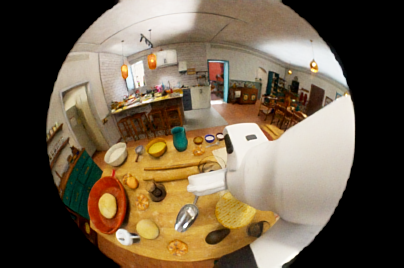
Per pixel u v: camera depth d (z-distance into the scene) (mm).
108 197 256
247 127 133
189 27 1368
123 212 214
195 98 3494
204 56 2946
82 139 1175
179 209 339
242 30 1319
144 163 578
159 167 527
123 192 301
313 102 2239
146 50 2260
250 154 89
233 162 108
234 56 3050
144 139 2235
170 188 435
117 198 311
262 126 842
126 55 1958
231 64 3277
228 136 126
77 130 967
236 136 121
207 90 3392
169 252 134
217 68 5451
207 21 1093
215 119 2908
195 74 3357
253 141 116
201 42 2543
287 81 3712
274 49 1869
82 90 724
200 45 2622
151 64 1622
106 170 474
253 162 77
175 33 1612
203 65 3180
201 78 3499
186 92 3275
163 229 243
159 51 2244
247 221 250
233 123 2644
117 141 2082
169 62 2616
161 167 527
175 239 207
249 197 67
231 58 3103
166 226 258
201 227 264
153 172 519
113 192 334
